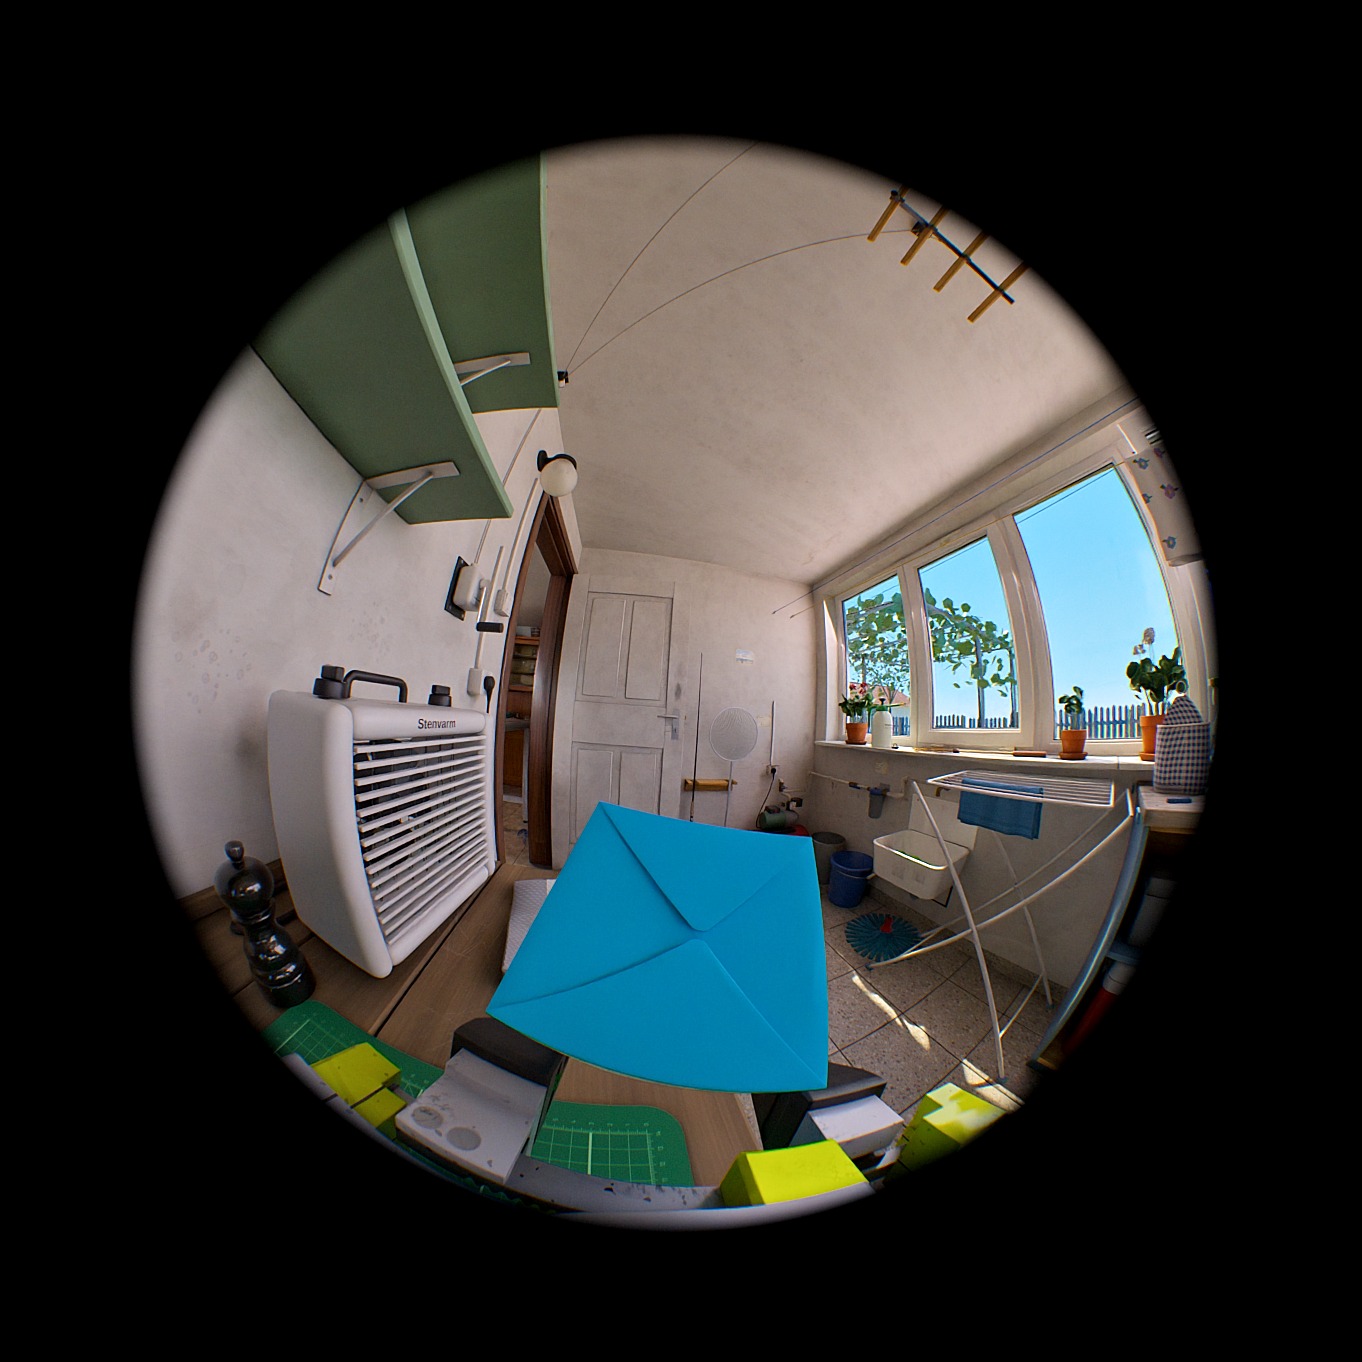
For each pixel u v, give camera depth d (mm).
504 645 847
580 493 1331
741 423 863
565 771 1595
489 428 452
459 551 503
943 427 570
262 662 110
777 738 2010
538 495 891
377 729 135
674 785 1659
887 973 620
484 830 276
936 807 971
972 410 430
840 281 233
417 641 414
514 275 117
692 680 1938
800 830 1760
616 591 1748
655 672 1724
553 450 901
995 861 598
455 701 573
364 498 209
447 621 509
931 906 816
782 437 897
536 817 1577
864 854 1314
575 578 1728
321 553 171
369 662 294
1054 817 409
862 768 1541
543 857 1540
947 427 560
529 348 253
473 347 217
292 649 152
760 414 804
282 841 75
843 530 1430
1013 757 620
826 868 1439
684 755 1875
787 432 866
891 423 666
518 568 867
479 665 667
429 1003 84
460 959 141
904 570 1384
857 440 807
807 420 784
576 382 680
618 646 1716
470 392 307
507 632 850
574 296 351
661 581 1788
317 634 189
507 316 182
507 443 558
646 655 1729
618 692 1692
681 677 1734
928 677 1219
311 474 115
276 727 86
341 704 118
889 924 846
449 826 210
